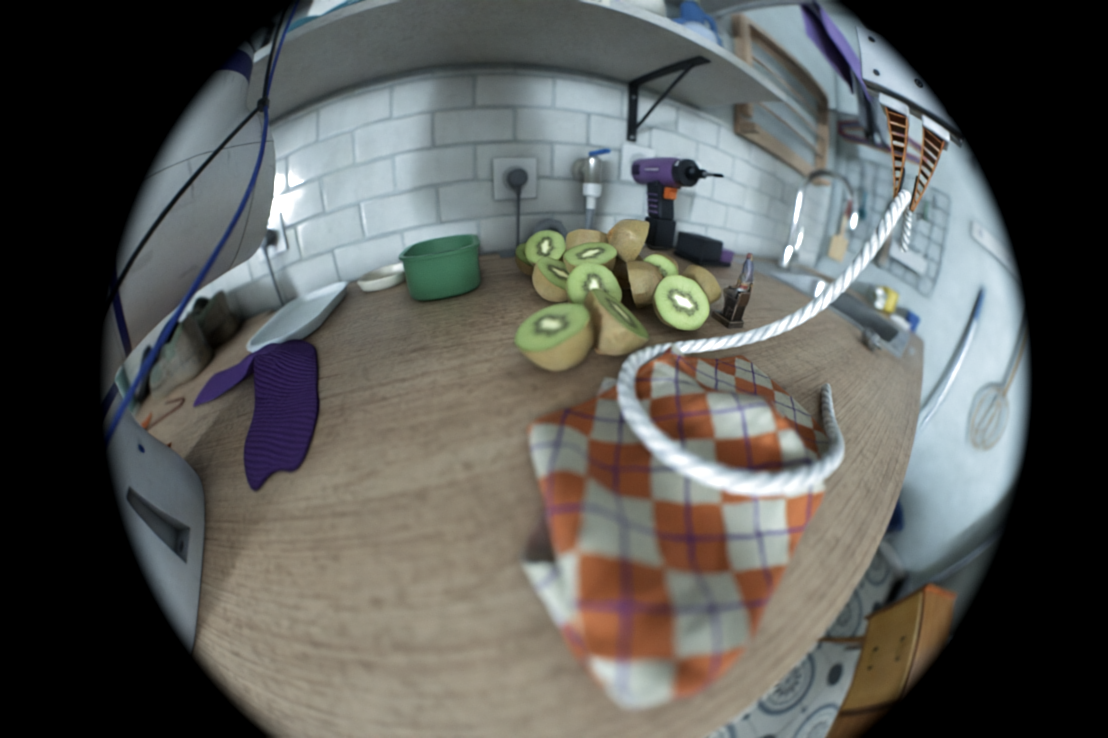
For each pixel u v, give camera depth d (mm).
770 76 335
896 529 464
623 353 205
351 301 334
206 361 194
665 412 150
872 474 111
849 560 73
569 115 381
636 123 416
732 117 435
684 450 117
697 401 146
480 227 473
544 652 67
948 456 312
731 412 133
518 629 74
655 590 70
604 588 69
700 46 165
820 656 349
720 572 82
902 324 448
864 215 551
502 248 513
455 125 334
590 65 293
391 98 253
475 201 438
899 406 165
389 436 145
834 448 103
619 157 464
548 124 384
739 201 606
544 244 327
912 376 219
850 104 311
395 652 57
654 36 170
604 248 280
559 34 190
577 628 64
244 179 69
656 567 80
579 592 70
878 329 501
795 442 108
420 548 96
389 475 124
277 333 255
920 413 486
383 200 369
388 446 139
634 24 148
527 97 337
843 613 449
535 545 100
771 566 80
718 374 198
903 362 255
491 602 82
